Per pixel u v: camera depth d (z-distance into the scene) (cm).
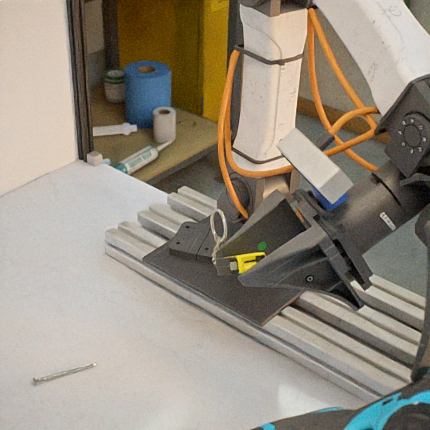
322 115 80.9
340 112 324.6
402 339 90.6
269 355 93.6
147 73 268.8
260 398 87.8
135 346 94.4
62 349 93.7
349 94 71.4
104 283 104.5
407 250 254.8
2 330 96.3
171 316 99.2
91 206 120.3
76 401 86.8
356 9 69.5
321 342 89.8
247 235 73.2
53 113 124.3
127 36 306.7
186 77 294.9
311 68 78.5
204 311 100.2
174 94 303.0
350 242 69.6
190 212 113.9
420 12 284.7
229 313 97.4
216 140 271.0
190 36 284.9
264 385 89.5
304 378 90.6
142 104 270.4
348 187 65.6
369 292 97.7
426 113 64.8
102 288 103.6
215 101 301.9
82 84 124.0
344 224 70.9
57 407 86.0
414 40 67.8
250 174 79.8
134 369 91.2
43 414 85.1
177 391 88.4
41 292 102.6
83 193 123.5
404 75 65.9
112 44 299.7
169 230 108.5
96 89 302.4
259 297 95.5
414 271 245.3
